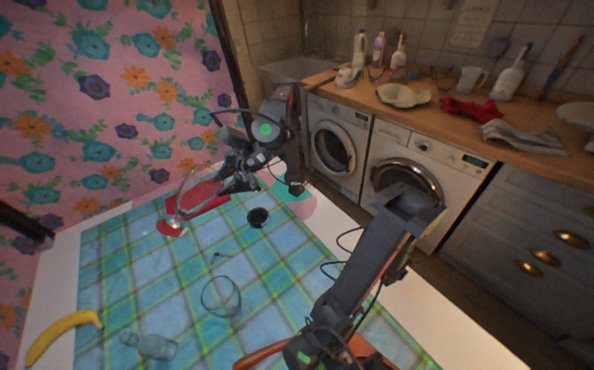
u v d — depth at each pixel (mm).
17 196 724
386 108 1098
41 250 780
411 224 293
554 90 1012
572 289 862
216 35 834
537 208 822
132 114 800
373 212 1651
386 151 1258
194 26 779
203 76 879
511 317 1147
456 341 519
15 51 576
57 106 674
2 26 545
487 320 1144
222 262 709
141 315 606
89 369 524
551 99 1030
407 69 1478
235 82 932
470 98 1120
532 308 1031
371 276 330
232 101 1006
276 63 1992
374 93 1251
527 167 747
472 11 1104
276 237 766
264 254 720
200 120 962
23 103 629
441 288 1276
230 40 838
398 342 524
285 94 573
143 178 940
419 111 1050
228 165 517
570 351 1018
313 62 1997
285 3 1851
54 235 834
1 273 624
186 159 1014
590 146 722
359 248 346
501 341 1076
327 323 370
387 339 529
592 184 646
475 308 1188
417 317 560
